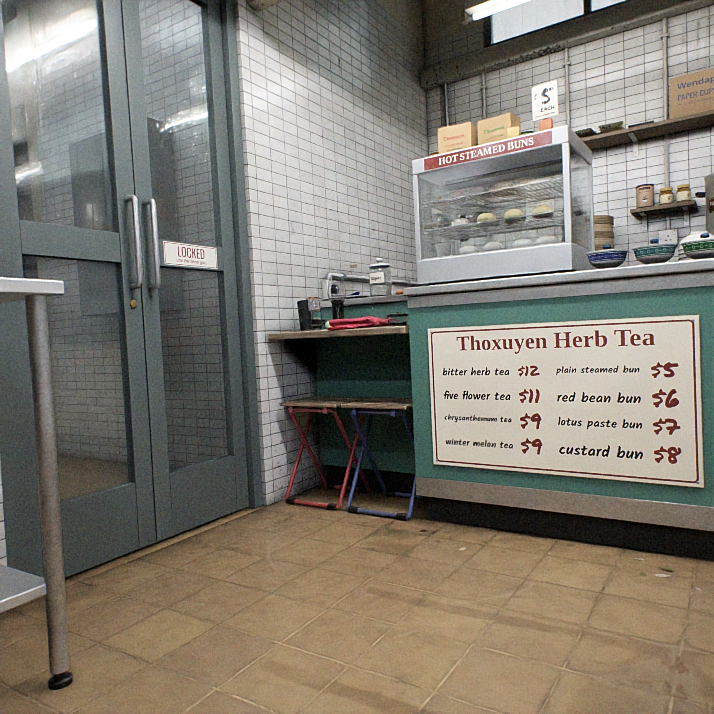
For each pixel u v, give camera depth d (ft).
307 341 9.084
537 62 11.611
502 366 6.648
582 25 10.911
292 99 9.029
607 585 5.342
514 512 6.833
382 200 11.243
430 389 7.147
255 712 3.774
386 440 8.678
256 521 7.682
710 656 4.172
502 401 6.672
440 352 7.046
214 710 3.817
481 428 6.826
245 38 8.197
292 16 9.073
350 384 8.961
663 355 5.780
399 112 11.874
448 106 12.644
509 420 6.642
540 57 11.576
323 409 8.049
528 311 6.477
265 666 4.289
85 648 4.687
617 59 10.856
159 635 4.825
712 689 3.806
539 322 6.420
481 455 6.845
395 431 8.587
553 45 11.199
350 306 8.878
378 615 4.970
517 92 11.849
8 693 4.142
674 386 5.745
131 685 4.146
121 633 4.894
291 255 8.931
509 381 6.615
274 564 6.195
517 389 6.572
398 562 6.085
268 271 8.488
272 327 8.536
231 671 4.249
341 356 9.020
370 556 6.284
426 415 7.219
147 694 4.030
